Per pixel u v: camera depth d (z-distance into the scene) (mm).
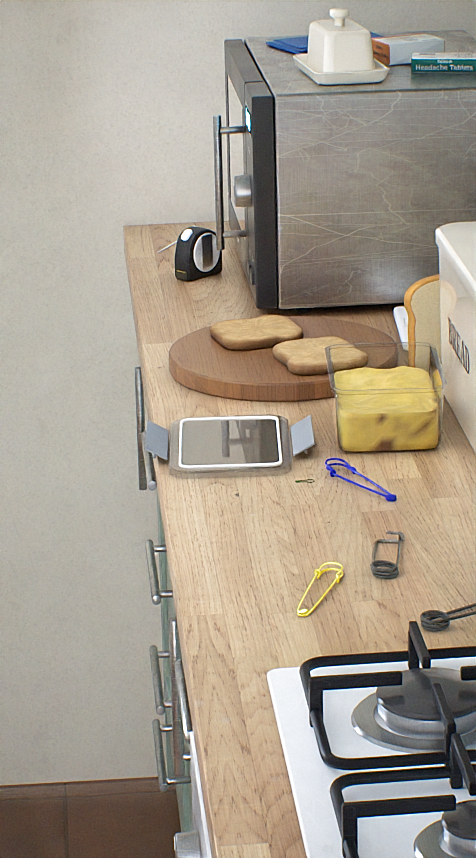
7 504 3923
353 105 3173
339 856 1803
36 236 3802
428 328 2968
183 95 3759
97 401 3887
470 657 2149
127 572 3973
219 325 3090
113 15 3714
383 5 3746
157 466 2717
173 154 3784
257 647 2201
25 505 3926
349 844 1785
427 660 2045
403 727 1993
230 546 2447
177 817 3935
